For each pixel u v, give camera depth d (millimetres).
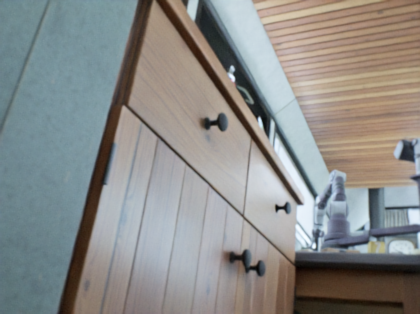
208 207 716
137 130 543
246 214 879
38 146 365
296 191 1201
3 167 332
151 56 585
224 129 714
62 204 387
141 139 550
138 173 539
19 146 347
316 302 1304
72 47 410
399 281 1178
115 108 522
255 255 912
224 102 809
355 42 2010
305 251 1270
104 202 476
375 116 2548
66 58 402
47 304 363
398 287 1173
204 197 705
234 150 840
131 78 548
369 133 2733
